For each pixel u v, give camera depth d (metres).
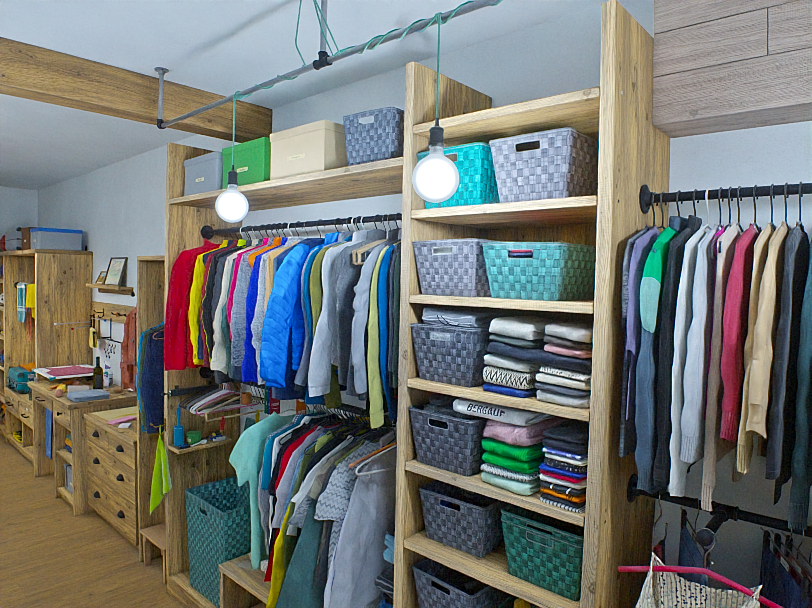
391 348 1.939
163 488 3.087
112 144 4.143
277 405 2.826
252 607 2.853
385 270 1.964
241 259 2.615
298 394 2.459
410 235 1.871
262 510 2.498
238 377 2.609
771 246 1.193
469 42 2.245
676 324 1.301
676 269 1.354
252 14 2.030
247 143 2.619
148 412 3.336
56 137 3.927
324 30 1.780
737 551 1.632
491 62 2.206
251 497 2.550
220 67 2.567
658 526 1.791
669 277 1.333
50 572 3.316
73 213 5.622
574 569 1.524
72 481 4.124
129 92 2.603
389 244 2.075
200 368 3.260
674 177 1.749
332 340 2.235
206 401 3.038
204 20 2.080
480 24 2.080
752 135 1.598
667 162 1.734
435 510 1.876
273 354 2.159
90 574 3.323
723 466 1.661
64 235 5.088
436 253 1.845
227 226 3.357
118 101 2.568
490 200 1.767
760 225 1.589
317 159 2.264
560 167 1.520
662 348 1.340
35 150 4.355
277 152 2.443
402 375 1.898
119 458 3.689
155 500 3.083
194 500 2.980
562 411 1.504
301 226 2.637
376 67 2.543
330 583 2.128
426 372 1.861
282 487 2.388
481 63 2.238
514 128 1.760
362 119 2.708
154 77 2.690
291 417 2.733
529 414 1.622
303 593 2.197
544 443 1.567
